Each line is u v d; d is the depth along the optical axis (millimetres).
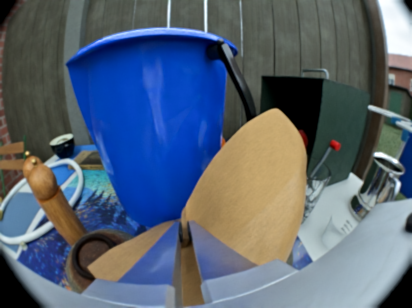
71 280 61
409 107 3202
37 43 336
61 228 116
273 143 133
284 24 503
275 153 124
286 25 505
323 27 507
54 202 112
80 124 516
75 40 382
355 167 888
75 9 319
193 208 130
